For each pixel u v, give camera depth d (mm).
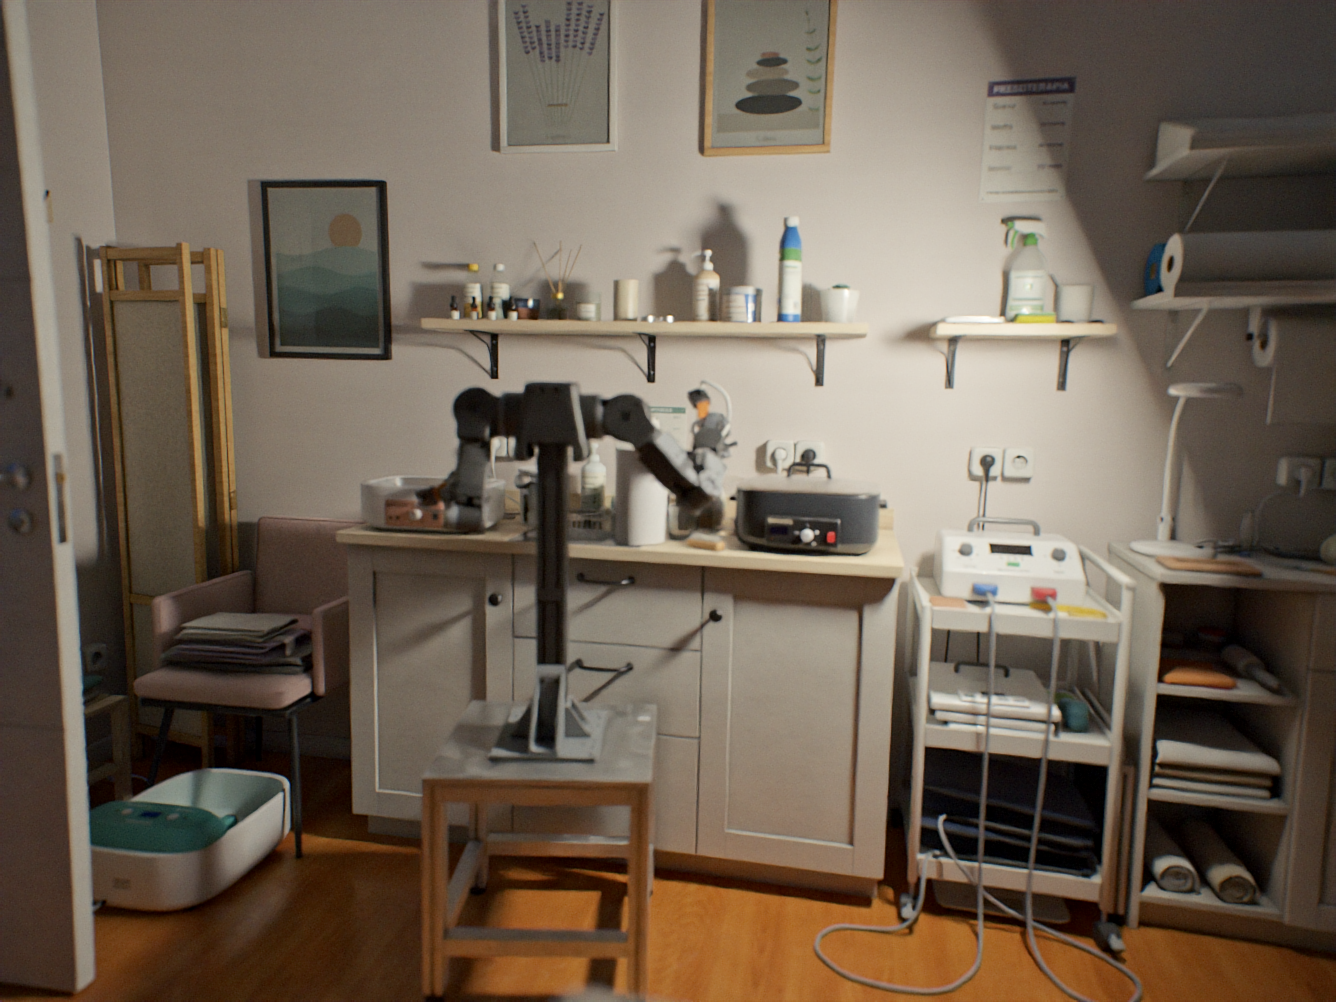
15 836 1777
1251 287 1932
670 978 1854
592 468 2467
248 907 2078
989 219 2291
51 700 1721
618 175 2462
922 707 2018
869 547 2026
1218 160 1989
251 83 2640
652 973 1868
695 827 2158
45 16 2547
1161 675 2039
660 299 2482
